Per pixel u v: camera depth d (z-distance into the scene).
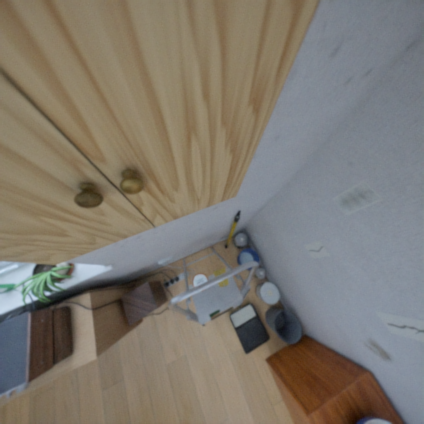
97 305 1.031
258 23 0.141
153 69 0.140
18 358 0.677
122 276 1.407
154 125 0.186
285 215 1.049
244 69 0.171
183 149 0.237
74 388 1.342
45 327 0.784
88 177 0.212
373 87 0.456
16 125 0.135
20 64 0.108
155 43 0.126
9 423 1.254
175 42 0.130
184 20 0.121
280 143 0.519
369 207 0.576
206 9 0.121
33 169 0.174
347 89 0.418
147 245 0.906
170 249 1.236
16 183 0.180
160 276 1.722
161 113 0.176
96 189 0.237
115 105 0.152
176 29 0.124
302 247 1.006
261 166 0.610
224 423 1.267
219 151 0.275
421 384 0.631
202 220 0.911
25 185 0.186
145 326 1.531
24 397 1.316
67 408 1.292
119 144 0.189
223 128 0.233
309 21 0.156
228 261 1.797
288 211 1.006
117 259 0.909
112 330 1.079
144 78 0.143
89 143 0.173
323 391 0.843
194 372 1.394
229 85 0.180
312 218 0.844
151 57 0.132
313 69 0.321
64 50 0.110
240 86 0.186
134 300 1.263
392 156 0.472
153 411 1.291
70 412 1.283
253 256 1.716
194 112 0.192
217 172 0.333
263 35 0.151
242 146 0.289
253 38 0.149
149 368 1.402
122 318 1.243
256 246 1.711
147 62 0.134
